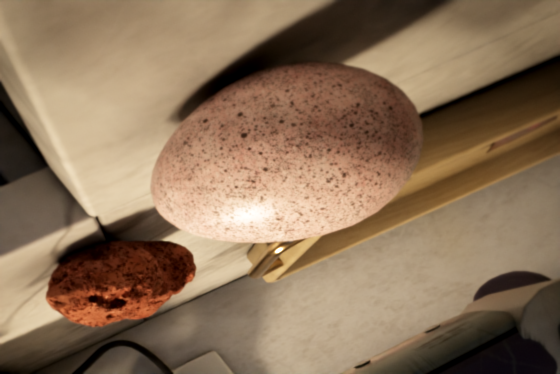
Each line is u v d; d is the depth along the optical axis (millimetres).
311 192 252
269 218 260
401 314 783
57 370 757
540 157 689
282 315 775
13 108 382
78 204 352
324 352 776
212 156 253
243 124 248
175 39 220
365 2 255
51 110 227
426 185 670
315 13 246
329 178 249
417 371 106
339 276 781
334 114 245
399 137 253
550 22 382
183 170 259
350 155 247
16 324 500
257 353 771
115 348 762
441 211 791
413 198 668
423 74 369
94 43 201
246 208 258
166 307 741
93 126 252
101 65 215
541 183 800
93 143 266
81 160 276
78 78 216
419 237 789
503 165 683
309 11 242
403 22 289
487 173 680
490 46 374
